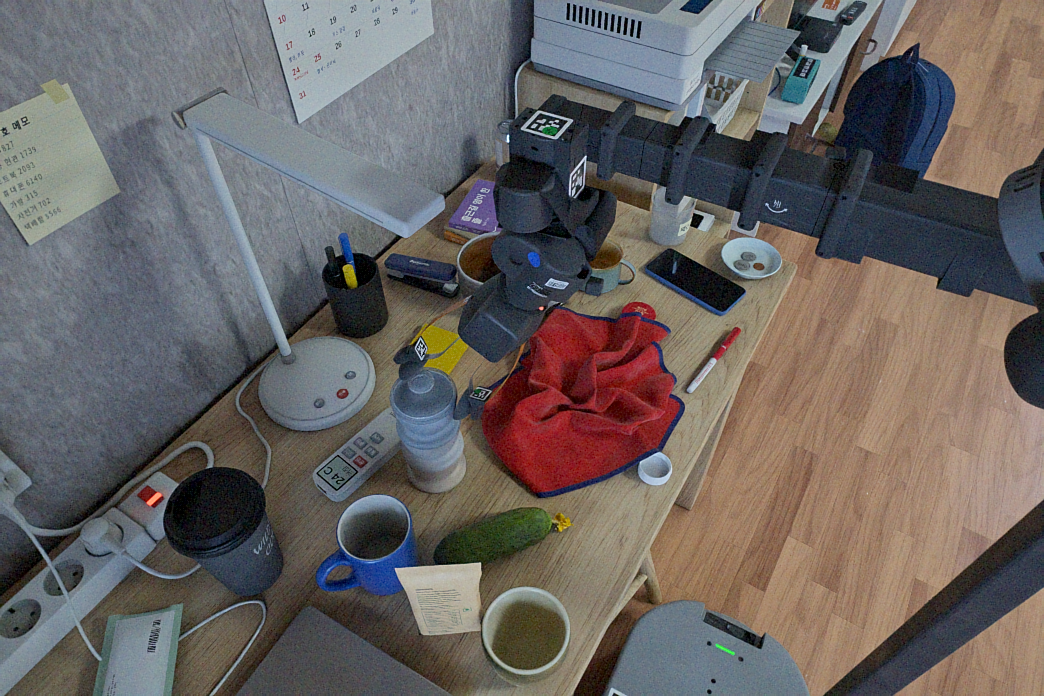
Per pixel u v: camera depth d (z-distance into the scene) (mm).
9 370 719
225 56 789
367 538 817
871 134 2407
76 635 764
